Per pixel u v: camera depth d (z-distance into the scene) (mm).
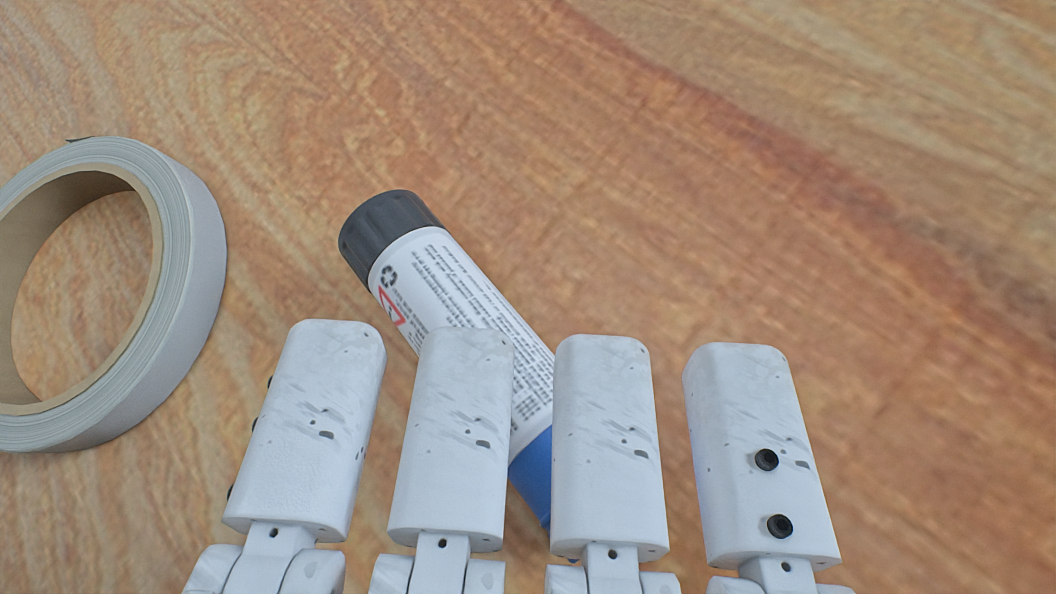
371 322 155
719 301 131
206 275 164
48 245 198
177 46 208
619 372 75
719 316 130
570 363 76
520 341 119
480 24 172
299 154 178
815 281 126
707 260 134
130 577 154
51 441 155
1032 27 129
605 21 160
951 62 131
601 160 149
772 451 68
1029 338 113
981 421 111
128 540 157
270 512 64
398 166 166
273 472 66
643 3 158
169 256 162
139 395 156
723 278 132
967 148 125
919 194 125
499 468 68
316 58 187
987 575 105
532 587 125
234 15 204
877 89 134
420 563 63
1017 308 115
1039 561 103
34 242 196
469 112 165
